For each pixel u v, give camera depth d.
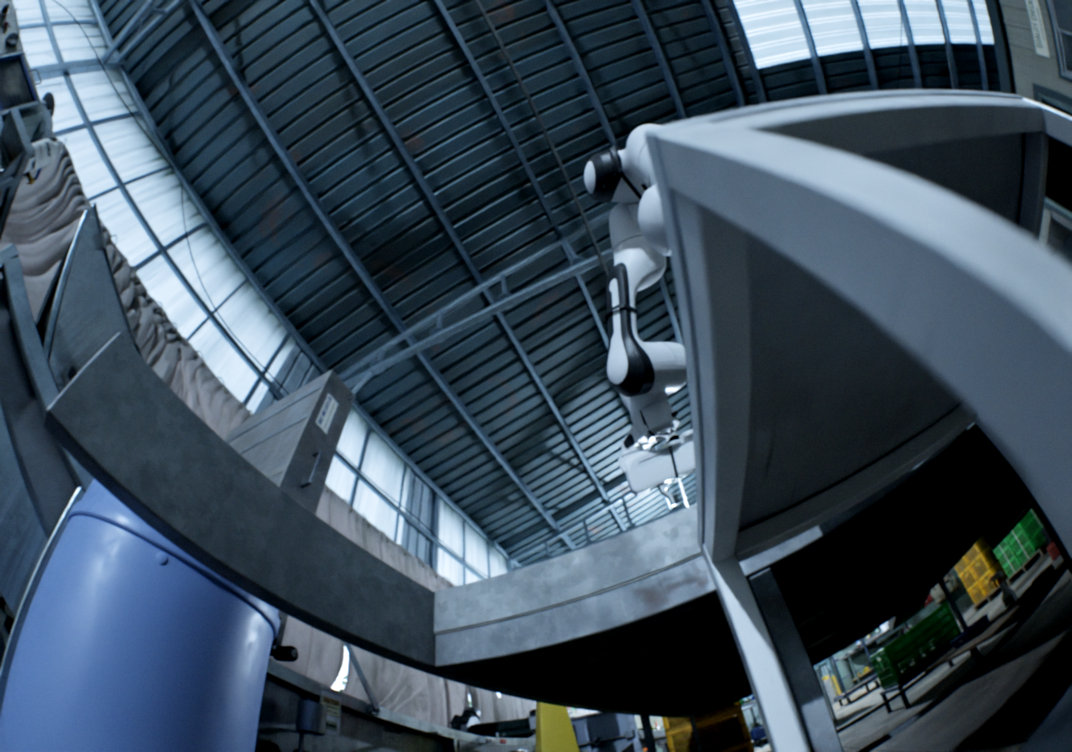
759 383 0.237
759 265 0.191
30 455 0.478
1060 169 1.433
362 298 4.220
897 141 0.127
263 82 2.869
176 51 2.339
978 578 2.622
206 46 2.453
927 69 2.968
